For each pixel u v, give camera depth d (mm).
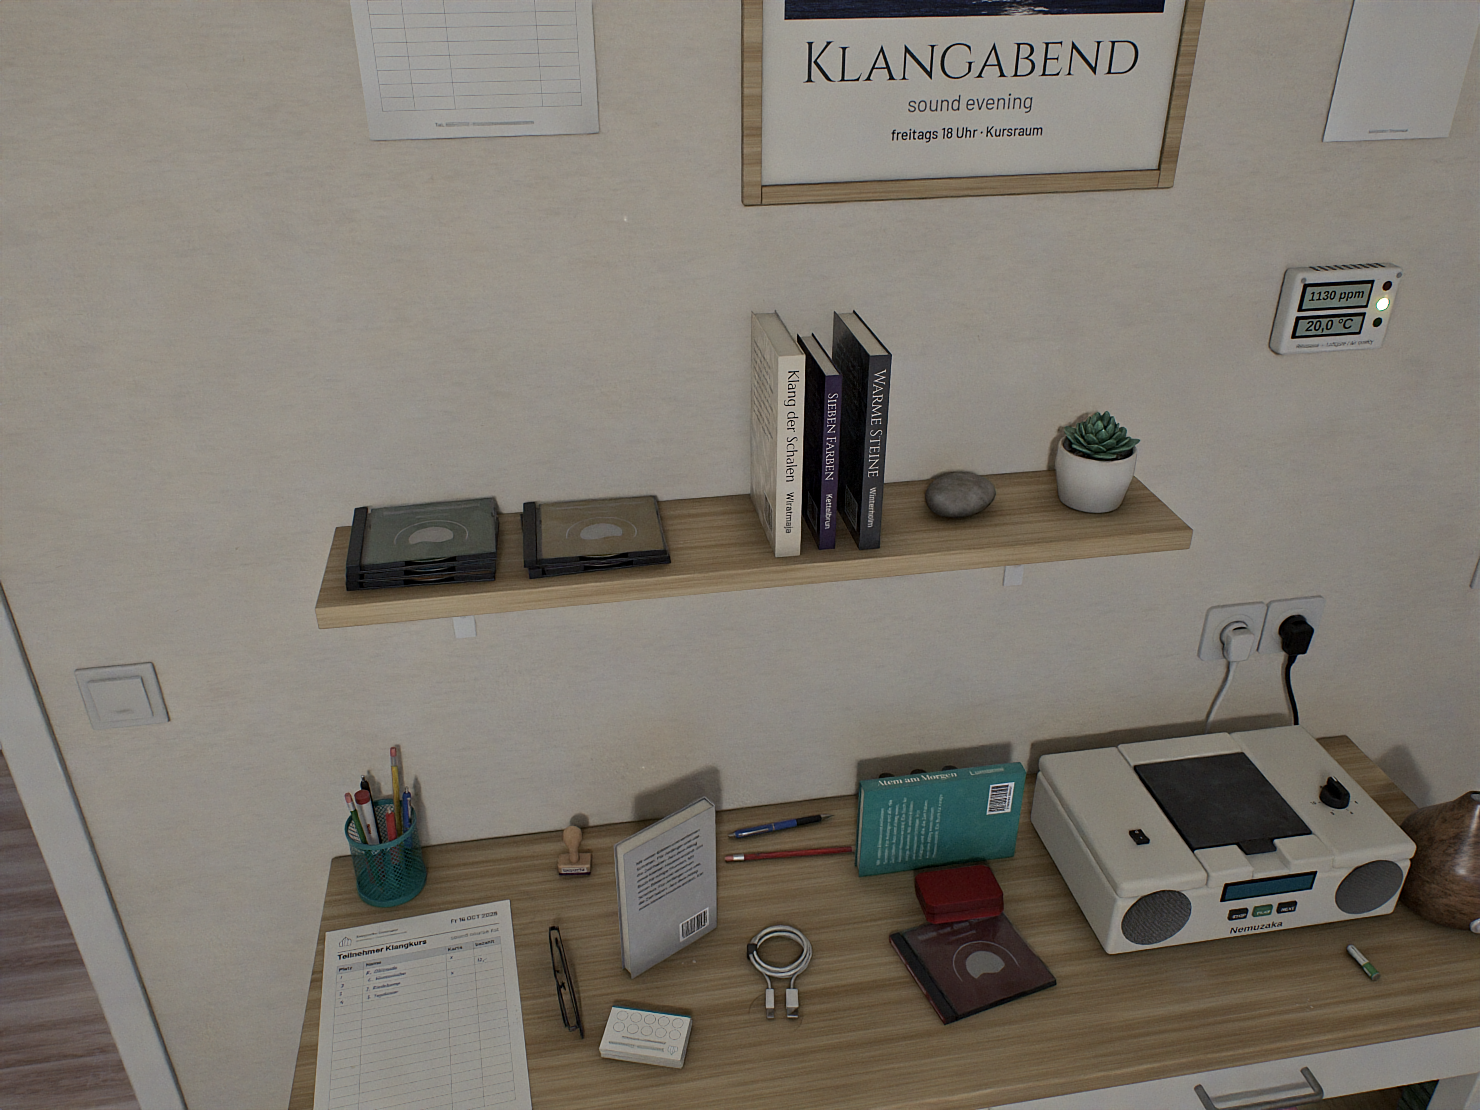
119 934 1469
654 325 1226
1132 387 1361
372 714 1395
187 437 1198
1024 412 1352
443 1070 1211
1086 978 1312
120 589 1264
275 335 1164
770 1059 1222
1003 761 1606
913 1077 1203
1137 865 1304
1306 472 1461
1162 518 1280
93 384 1156
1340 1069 1332
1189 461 1423
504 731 1439
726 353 1255
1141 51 1167
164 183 1081
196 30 1027
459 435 1247
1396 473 1486
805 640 1452
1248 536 1494
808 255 1219
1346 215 1303
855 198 1183
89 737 1344
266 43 1041
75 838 1390
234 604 1296
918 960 1332
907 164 1181
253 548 1268
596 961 1335
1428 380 1427
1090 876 1354
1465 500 1527
